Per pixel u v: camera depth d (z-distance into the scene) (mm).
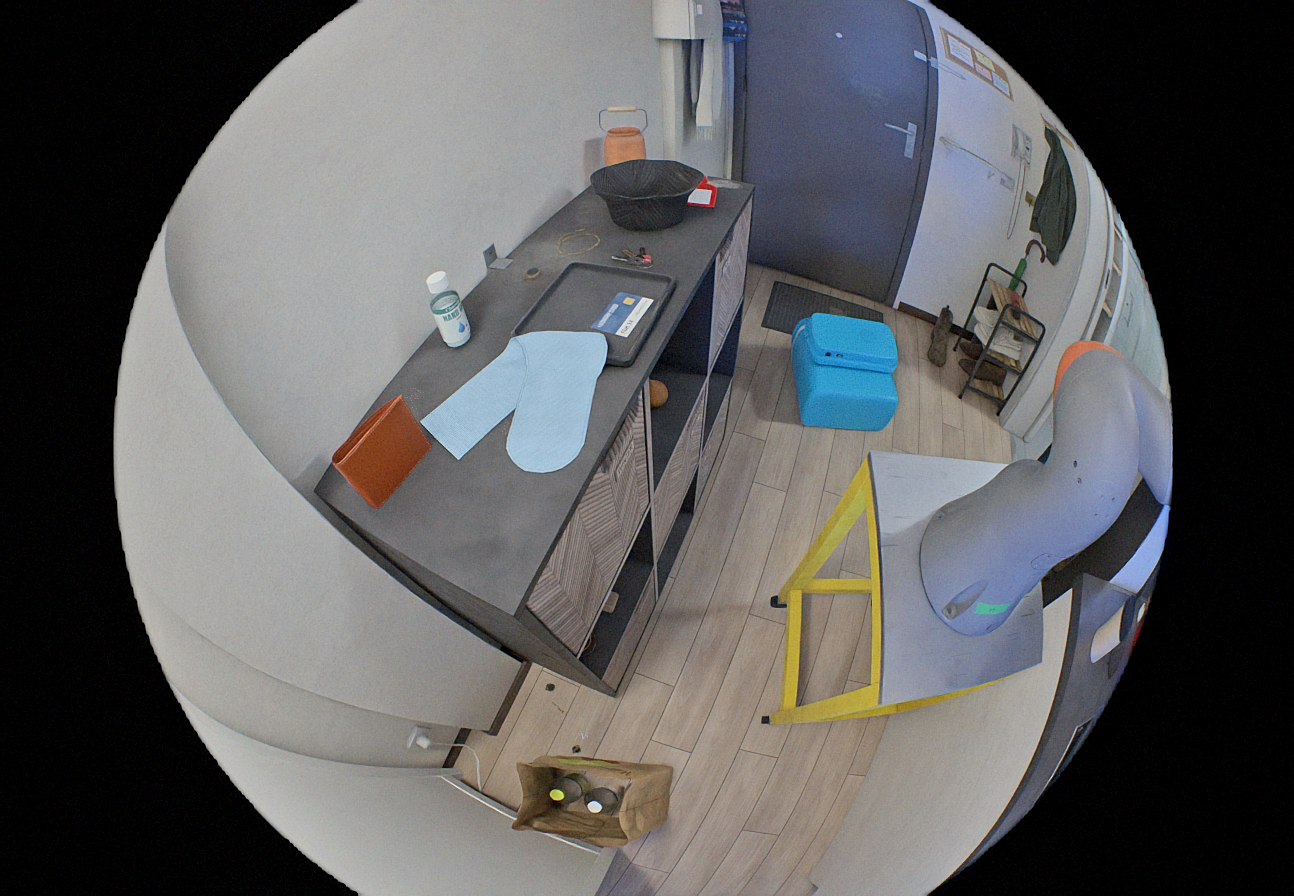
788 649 1085
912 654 514
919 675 494
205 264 225
